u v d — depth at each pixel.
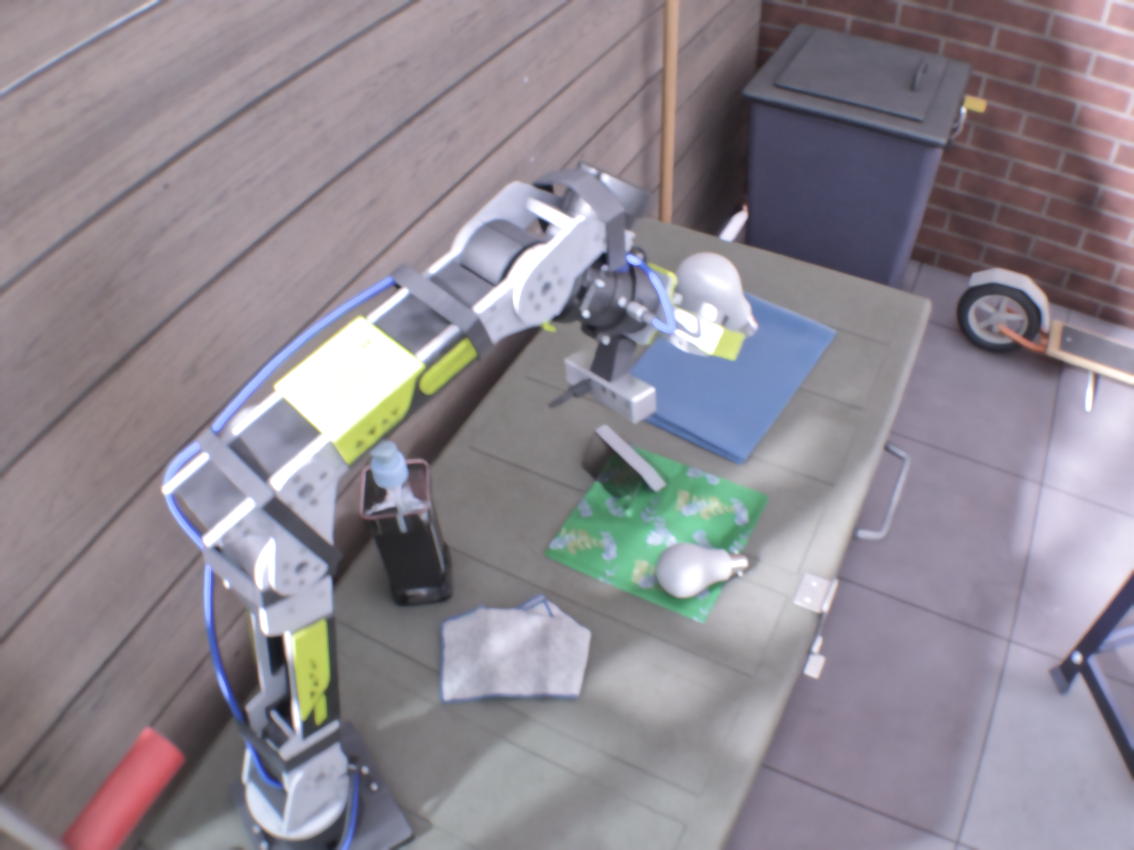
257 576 0.552
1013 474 1.768
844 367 1.227
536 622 0.947
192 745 0.945
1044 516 1.691
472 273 0.613
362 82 0.861
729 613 0.970
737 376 1.215
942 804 1.316
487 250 0.603
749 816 1.325
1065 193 1.929
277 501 0.517
